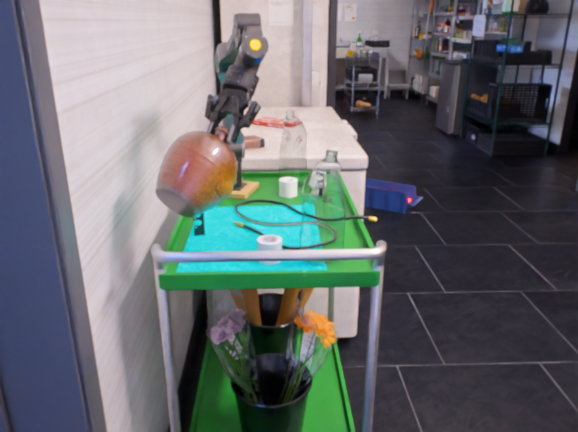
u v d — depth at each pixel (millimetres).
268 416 1355
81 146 932
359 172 1972
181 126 1993
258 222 1383
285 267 1144
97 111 1022
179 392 1833
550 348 2234
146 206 1415
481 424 1813
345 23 9328
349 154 1968
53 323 858
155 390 1494
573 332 2348
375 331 1148
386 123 7156
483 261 3044
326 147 2077
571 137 6154
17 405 915
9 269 821
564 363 2136
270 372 1556
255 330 1704
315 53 3146
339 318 2198
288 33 3100
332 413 1626
